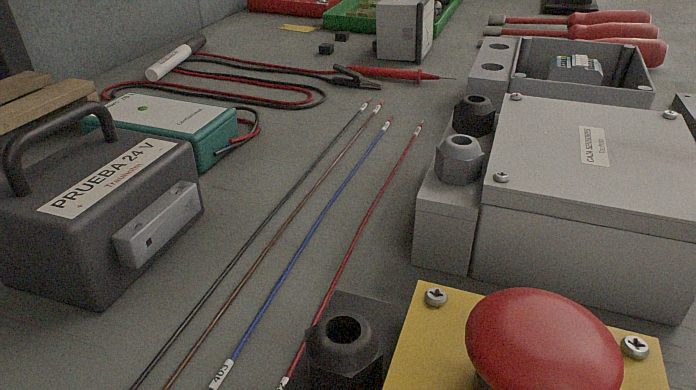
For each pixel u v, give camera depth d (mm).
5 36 441
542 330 129
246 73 579
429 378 152
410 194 368
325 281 290
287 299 278
